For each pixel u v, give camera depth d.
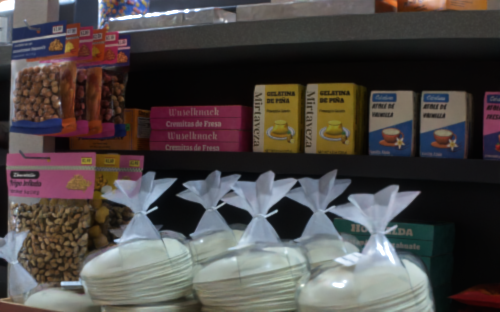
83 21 1.831
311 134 1.276
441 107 1.151
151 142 1.457
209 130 1.386
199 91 1.608
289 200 1.513
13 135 1.538
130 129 1.481
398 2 1.230
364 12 1.184
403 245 1.204
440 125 1.154
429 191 1.357
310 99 1.271
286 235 1.522
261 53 1.371
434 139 1.161
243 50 1.344
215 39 1.320
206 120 1.387
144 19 1.420
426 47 1.197
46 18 1.471
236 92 1.560
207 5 1.763
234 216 1.583
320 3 1.225
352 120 1.234
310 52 1.331
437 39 1.117
